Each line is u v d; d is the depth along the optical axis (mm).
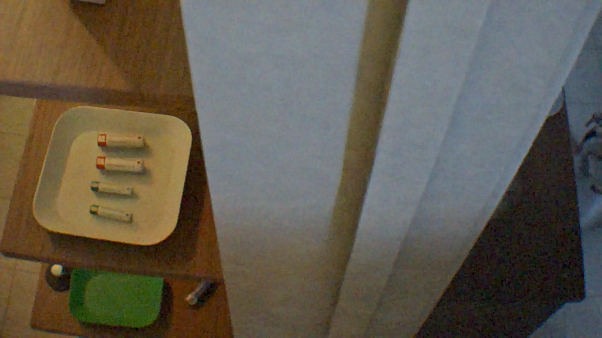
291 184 397
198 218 766
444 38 273
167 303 1019
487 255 1320
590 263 1791
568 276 1275
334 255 472
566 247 1314
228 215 435
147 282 1037
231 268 505
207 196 781
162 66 484
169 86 474
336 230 440
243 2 287
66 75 481
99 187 776
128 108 851
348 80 319
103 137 808
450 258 466
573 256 1300
